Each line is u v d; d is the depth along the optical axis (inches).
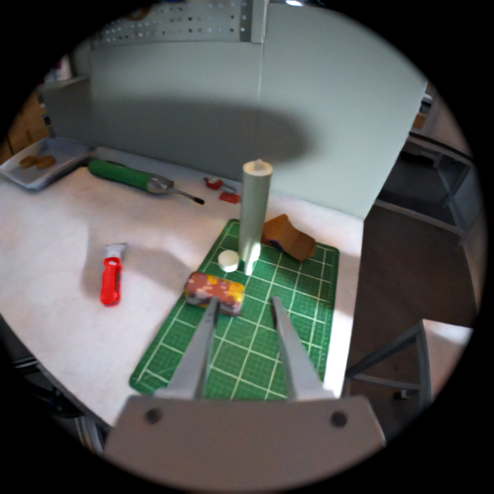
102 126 33.75
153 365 13.95
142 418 3.02
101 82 27.91
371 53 14.90
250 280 18.79
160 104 26.73
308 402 3.25
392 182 89.37
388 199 80.18
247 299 17.55
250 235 17.61
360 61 15.73
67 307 16.46
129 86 26.67
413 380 37.87
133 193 27.16
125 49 23.20
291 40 16.86
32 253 20.05
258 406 3.24
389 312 48.44
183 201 26.26
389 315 47.91
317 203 26.58
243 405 3.26
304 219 24.63
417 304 49.77
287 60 18.12
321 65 17.27
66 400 28.32
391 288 52.98
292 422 2.96
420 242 64.73
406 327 45.79
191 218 24.19
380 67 15.31
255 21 16.60
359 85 17.00
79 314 16.14
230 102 23.02
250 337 15.50
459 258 60.44
